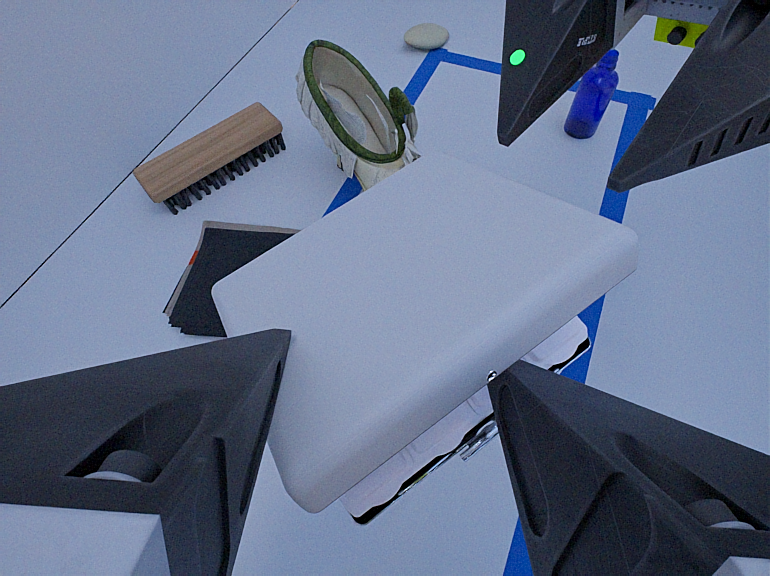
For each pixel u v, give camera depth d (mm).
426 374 80
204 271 428
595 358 371
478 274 93
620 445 59
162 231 474
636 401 351
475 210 109
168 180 456
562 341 124
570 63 148
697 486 52
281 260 122
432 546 311
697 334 375
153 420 51
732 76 109
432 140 515
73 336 417
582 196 459
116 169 504
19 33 375
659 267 410
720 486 50
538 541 67
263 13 633
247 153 508
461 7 651
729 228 426
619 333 381
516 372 86
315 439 77
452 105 544
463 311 87
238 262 431
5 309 438
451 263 98
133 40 469
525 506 73
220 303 119
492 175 119
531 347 89
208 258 436
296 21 663
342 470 77
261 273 121
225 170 492
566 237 92
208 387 59
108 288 442
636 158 120
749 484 51
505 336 83
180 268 448
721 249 415
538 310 84
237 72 609
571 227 94
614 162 479
